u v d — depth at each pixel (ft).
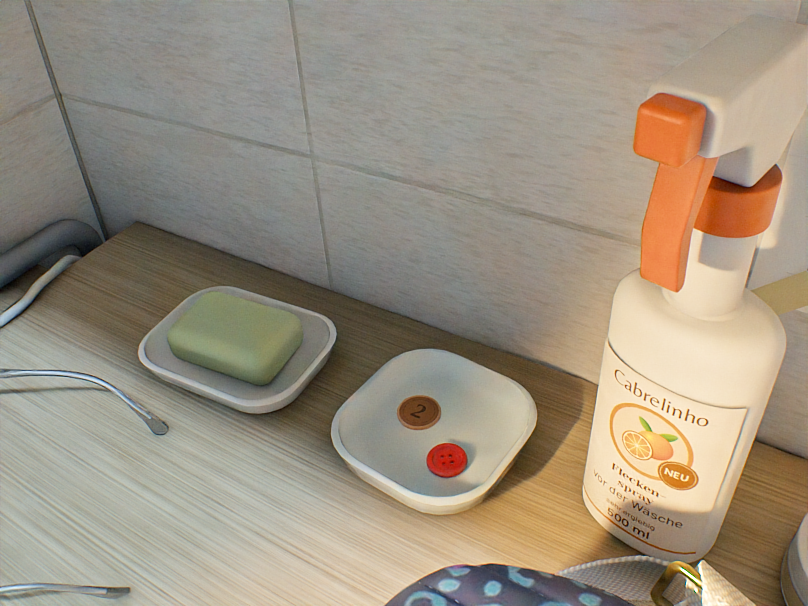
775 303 1.109
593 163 1.157
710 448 0.924
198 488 1.267
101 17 1.593
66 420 1.408
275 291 1.688
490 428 1.315
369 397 1.355
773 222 1.042
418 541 1.163
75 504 1.251
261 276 1.736
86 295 1.719
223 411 1.406
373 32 1.239
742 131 0.646
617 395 0.987
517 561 1.124
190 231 1.874
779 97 0.693
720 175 0.758
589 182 1.180
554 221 1.263
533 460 1.274
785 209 1.022
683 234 0.684
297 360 1.482
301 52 1.348
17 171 1.817
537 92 1.140
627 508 1.077
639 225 1.174
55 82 1.827
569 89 1.108
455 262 1.439
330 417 1.380
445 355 1.401
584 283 1.299
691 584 0.818
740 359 0.838
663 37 0.988
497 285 1.413
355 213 1.512
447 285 1.486
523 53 1.115
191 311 1.486
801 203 1.004
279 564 1.144
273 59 1.394
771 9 0.893
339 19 1.261
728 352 0.840
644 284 0.926
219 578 1.129
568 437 1.308
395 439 1.308
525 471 1.257
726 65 0.647
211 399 1.410
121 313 1.658
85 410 1.427
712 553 1.108
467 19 1.133
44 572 1.147
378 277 1.584
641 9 0.983
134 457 1.328
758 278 1.104
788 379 1.179
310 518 1.208
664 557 1.089
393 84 1.278
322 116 1.410
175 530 1.201
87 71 1.732
